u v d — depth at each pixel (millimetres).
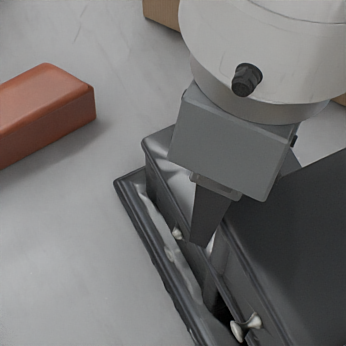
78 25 786
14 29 785
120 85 765
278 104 389
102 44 779
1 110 691
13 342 685
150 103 758
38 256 710
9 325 690
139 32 784
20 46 779
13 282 702
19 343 685
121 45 779
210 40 366
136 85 765
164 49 777
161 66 771
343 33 345
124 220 720
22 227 718
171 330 688
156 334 687
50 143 745
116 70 770
